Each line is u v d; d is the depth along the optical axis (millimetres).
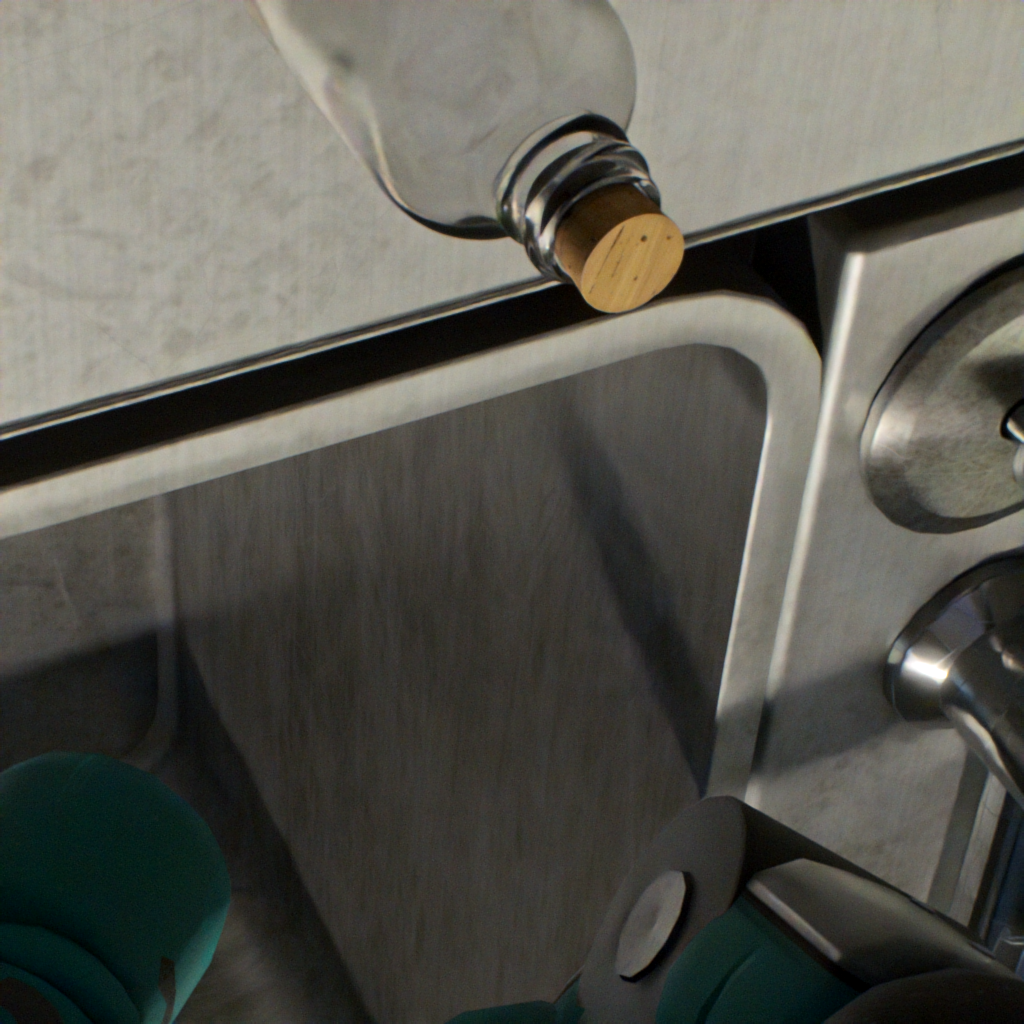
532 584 730
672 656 672
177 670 1027
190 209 494
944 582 662
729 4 516
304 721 922
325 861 947
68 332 501
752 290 573
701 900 225
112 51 466
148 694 1036
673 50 517
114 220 489
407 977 909
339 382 541
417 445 769
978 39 549
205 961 278
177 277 503
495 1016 241
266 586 915
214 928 277
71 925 260
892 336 596
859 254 576
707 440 624
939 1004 191
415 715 832
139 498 535
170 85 475
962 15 543
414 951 896
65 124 471
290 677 921
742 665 651
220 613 965
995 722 657
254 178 496
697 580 649
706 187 544
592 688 717
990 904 686
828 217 581
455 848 836
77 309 498
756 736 673
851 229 577
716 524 632
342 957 962
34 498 524
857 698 679
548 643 732
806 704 672
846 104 545
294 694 923
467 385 552
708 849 228
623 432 659
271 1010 994
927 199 583
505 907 815
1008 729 654
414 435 769
